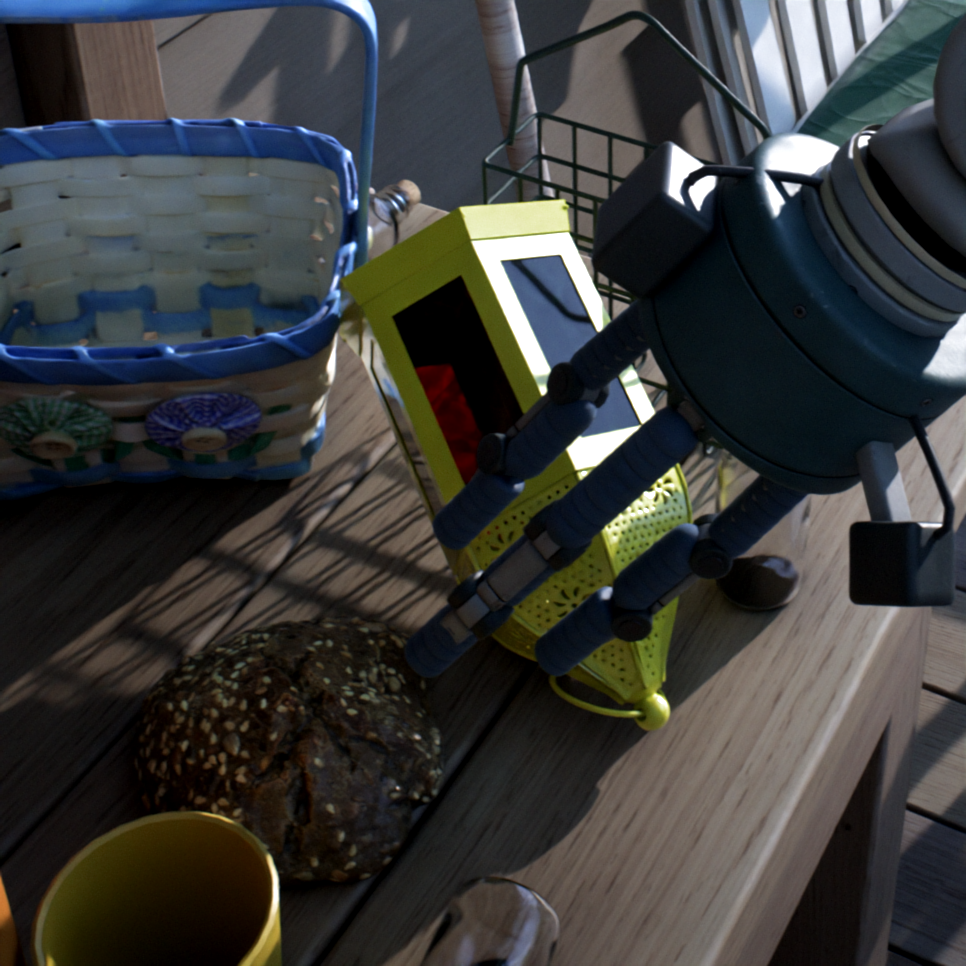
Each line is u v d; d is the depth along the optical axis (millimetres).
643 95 1819
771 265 522
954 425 865
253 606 750
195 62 1155
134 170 840
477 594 585
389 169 1403
